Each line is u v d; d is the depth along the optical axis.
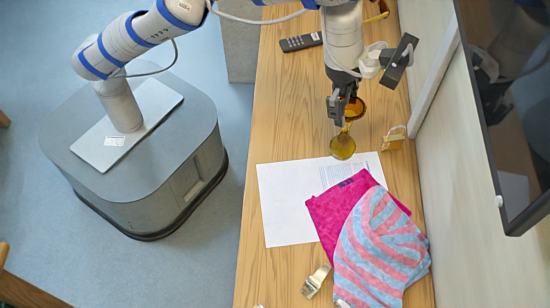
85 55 1.079
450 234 0.854
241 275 0.946
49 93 1.859
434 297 0.929
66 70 1.924
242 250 0.975
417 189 1.053
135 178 1.316
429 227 0.982
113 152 1.350
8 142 1.734
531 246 0.569
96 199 1.384
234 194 1.623
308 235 0.993
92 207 1.567
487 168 0.705
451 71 0.886
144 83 1.489
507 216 0.497
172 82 1.505
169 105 1.442
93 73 1.117
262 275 0.947
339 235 0.943
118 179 1.314
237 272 0.950
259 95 1.196
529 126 0.459
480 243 0.719
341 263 0.919
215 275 1.470
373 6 1.377
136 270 1.477
